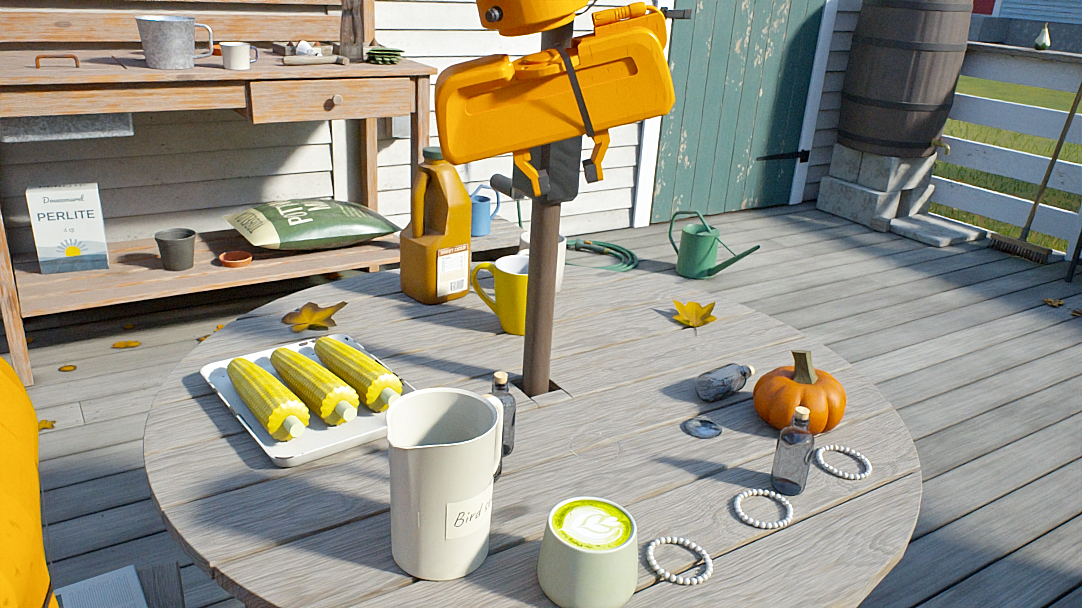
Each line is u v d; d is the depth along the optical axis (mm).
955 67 4310
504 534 853
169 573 1148
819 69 4642
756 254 4034
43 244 2649
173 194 3079
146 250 2942
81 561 1822
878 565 840
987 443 2497
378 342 1252
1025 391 2829
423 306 1387
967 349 3126
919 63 4248
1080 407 2743
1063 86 4136
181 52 2454
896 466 1011
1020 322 3406
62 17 2667
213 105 2514
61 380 2547
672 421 1086
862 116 4474
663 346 1293
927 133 4410
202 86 2479
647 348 1283
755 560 837
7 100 2233
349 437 1000
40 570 427
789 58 4487
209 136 3074
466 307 1395
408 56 3378
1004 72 4367
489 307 1399
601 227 4232
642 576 806
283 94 2593
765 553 847
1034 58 4230
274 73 2545
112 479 2100
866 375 2878
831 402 1042
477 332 1304
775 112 4576
